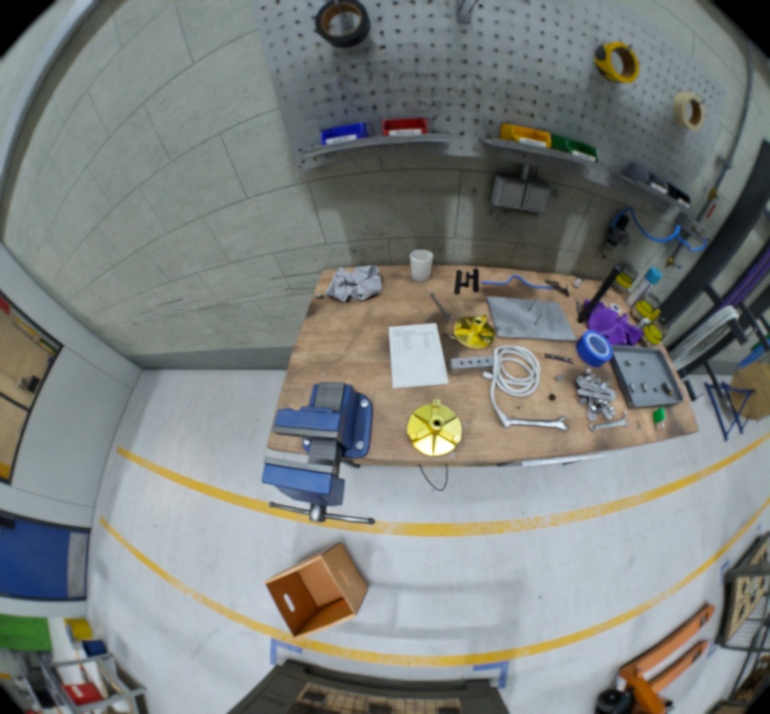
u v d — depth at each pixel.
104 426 1.439
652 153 0.236
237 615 0.828
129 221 0.558
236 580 0.956
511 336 0.622
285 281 0.959
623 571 0.703
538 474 1.154
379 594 0.923
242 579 0.963
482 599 0.843
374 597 0.915
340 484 0.407
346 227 0.730
